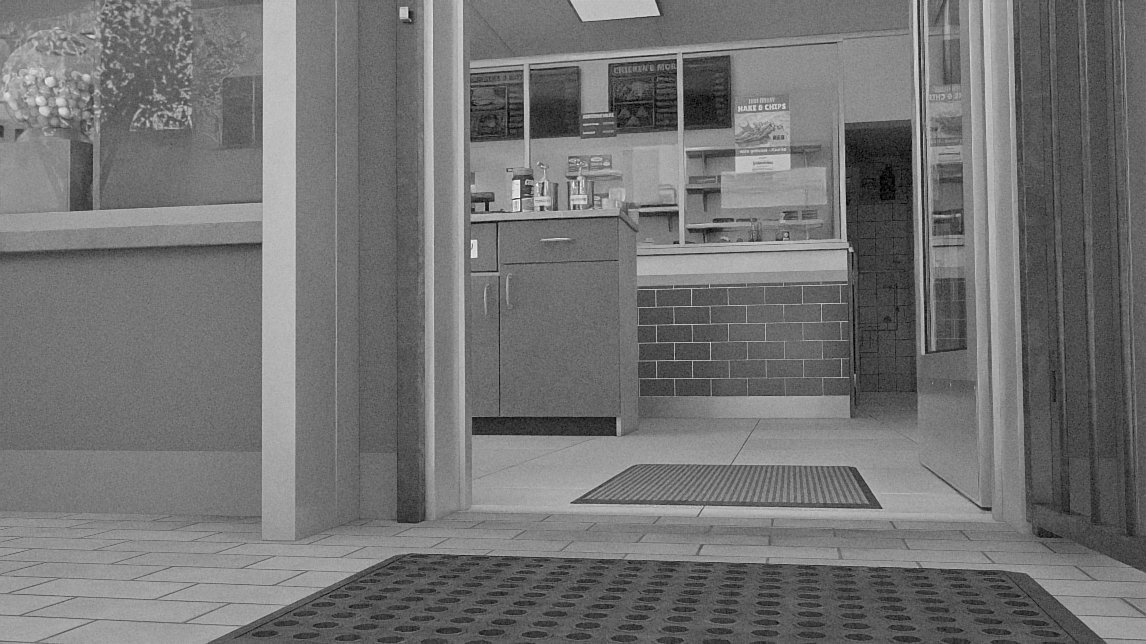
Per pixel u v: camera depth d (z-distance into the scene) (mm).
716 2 7289
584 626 1062
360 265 1932
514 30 7848
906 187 12497
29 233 2043
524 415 4324
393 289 1917
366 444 1916
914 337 11953
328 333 1797
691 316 5868
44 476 2053
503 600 1174
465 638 1008
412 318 1861
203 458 1983
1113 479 1654
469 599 1181
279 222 1689
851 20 7690
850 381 5681
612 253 4272
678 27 7813
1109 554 1289
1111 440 1657
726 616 1089
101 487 2026
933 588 1217
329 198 1810
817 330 5723
